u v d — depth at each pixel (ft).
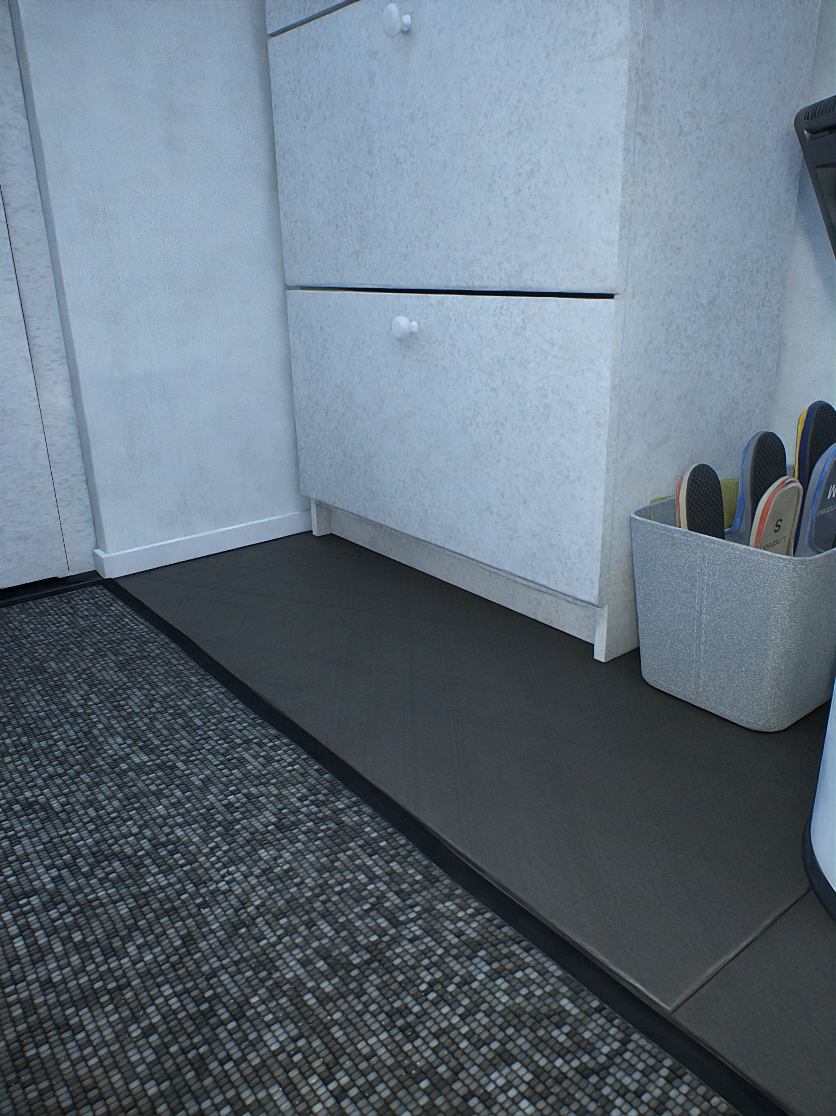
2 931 2.109
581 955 1.997
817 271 3.524
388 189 3.737
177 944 2.057
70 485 4.404
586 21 2.755
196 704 3.170
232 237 4.473
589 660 3.482
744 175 3.200
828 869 2.156
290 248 4.482
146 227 4.185
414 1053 1.761
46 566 4.374
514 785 2.672
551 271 3.114
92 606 4.101
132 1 3.889
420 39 3.367
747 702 2.900
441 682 3.330
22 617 3.992
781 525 2.872
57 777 2.738
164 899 2.203
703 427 3.463
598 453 3.138
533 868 2.308
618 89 2.720
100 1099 1.679
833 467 2.970
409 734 2.972
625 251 2.892
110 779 2.721
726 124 3.056
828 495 3.027
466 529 3.859
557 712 3.092
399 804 2.607
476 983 1.927
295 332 4.640
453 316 3.594
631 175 2.814
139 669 3.454
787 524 2.897
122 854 2.374
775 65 3.146
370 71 3.649
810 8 3.191
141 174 4.107
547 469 3.365
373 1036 1.801
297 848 2.382
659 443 3.300
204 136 4.248
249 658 3.571
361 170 3.856
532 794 2.625
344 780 2.687
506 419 3.484
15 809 2.582
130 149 4.046
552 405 3.264
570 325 3.102
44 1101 1.678
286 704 3.193
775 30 3.093
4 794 2.657
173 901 2.195
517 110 3.064
